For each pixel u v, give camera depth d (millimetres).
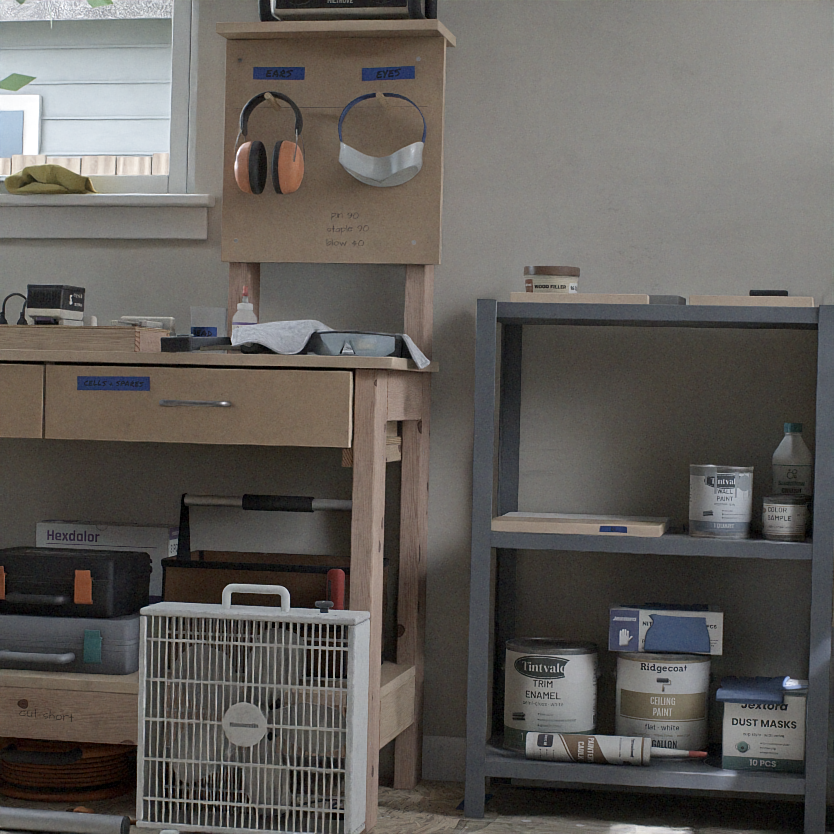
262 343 3354
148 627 3251
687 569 3746
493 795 3687
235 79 3764
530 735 3498
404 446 3726
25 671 3509
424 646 3804
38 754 3477
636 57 3758
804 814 3573
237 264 3786
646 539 3425
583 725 3569
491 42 3811
